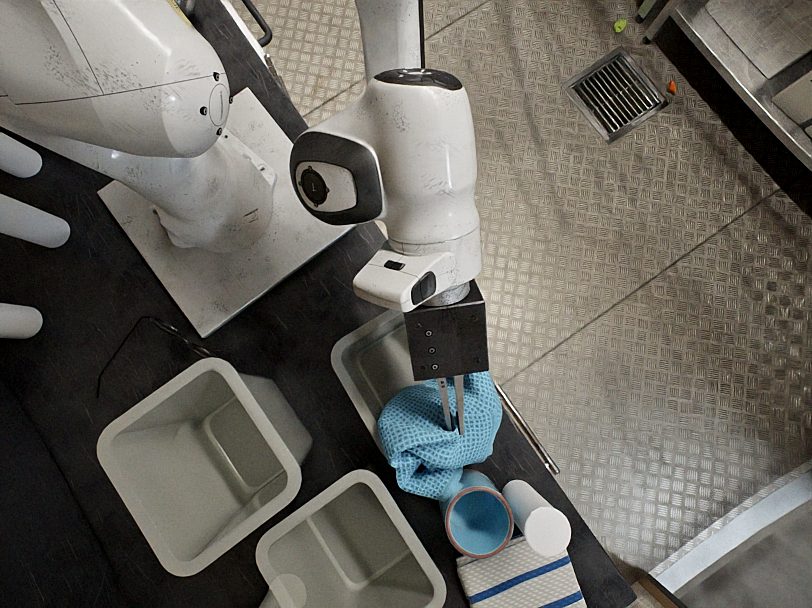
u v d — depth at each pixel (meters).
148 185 0.481
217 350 0.686
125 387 0.677
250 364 0.683
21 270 0.702
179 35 0.337
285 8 1.816
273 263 0.693
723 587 1.517
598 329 1.637
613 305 1.650
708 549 1.531
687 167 1.729
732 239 1.688
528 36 1.805
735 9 1.553
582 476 1.563
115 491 0.655
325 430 0.669
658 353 1.626
